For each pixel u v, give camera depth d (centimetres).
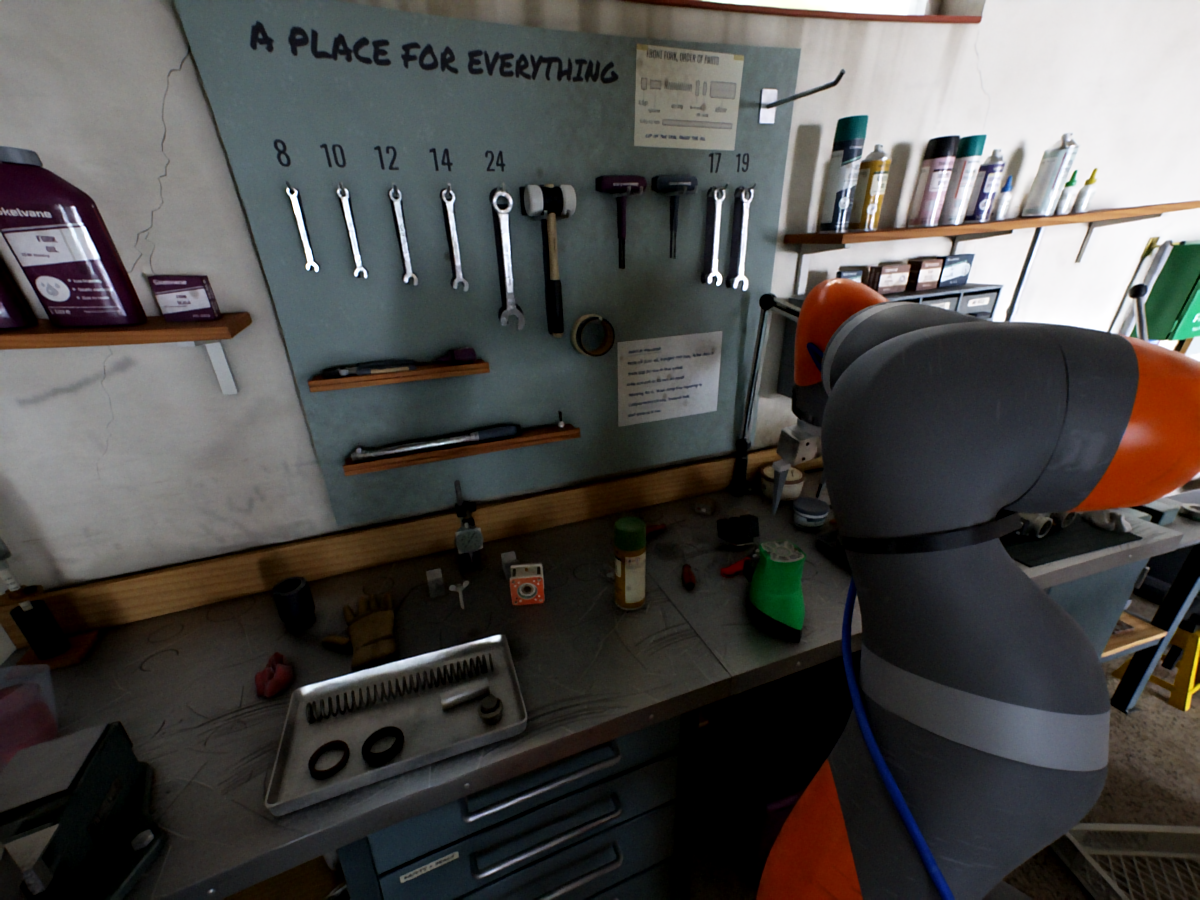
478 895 96.1
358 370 103.8
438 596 116.9
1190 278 188.2
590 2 103.9
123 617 112.7
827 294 70.3
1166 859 155.5
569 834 93.4
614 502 146.9
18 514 102.9
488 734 81.7
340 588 120.9
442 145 100.4
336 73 91.6
